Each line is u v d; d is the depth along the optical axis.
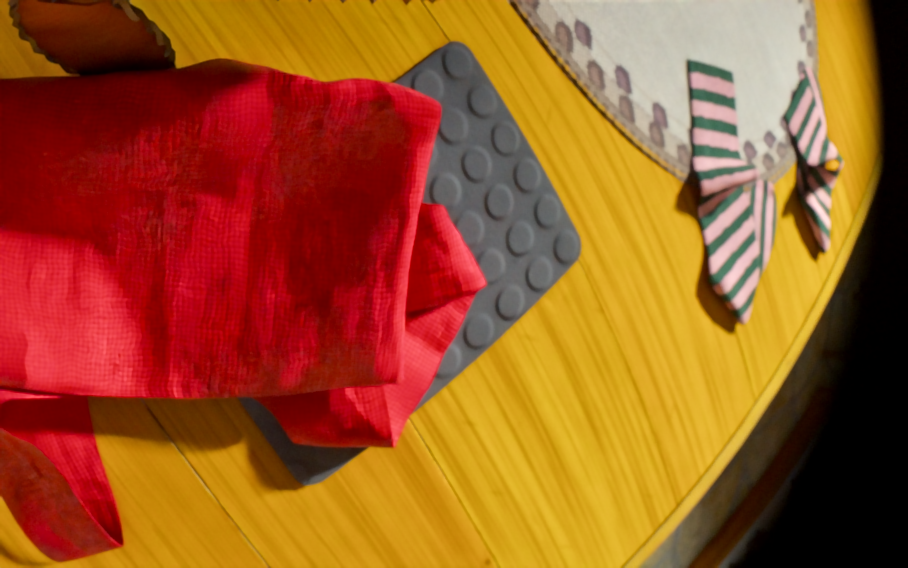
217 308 0.314
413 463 0.329
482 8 0.367
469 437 0.331
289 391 0.305
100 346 0.312
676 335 0.335
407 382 0.329
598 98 0.357
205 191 0.311
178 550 0.324
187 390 0.311
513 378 0.335
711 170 0.339
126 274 0.325
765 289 0.336
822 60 0.363
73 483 0.329
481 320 0.337
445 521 0.323
